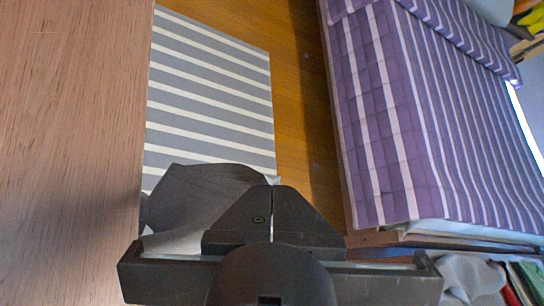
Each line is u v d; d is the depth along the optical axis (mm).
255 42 1699
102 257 237
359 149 1306
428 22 1492
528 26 2415
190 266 152
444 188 1123
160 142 1230
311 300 113
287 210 197
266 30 1778
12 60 239
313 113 1801
